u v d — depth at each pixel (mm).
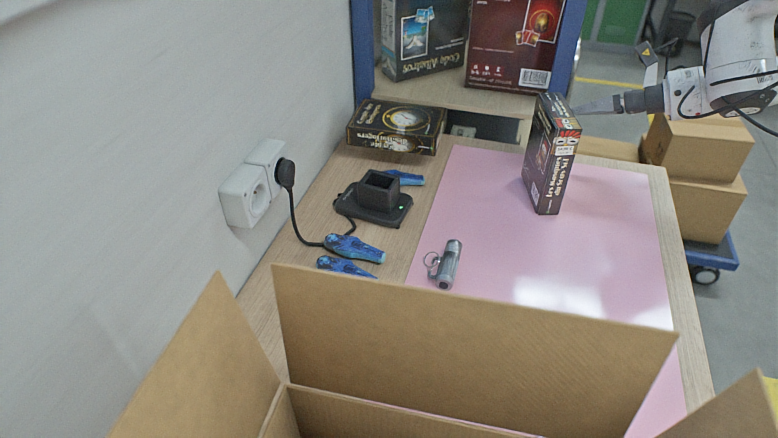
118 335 529
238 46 652
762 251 2022
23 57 372
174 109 553
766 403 317
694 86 820
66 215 438
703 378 649
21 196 392
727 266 1764
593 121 2819
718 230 1775
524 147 1072
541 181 858
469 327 398
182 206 599
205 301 387
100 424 525
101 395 519
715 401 362
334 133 1060
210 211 660
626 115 2872
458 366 429
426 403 470
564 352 390
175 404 354
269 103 762
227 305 414
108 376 525
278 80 776
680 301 749
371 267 806
